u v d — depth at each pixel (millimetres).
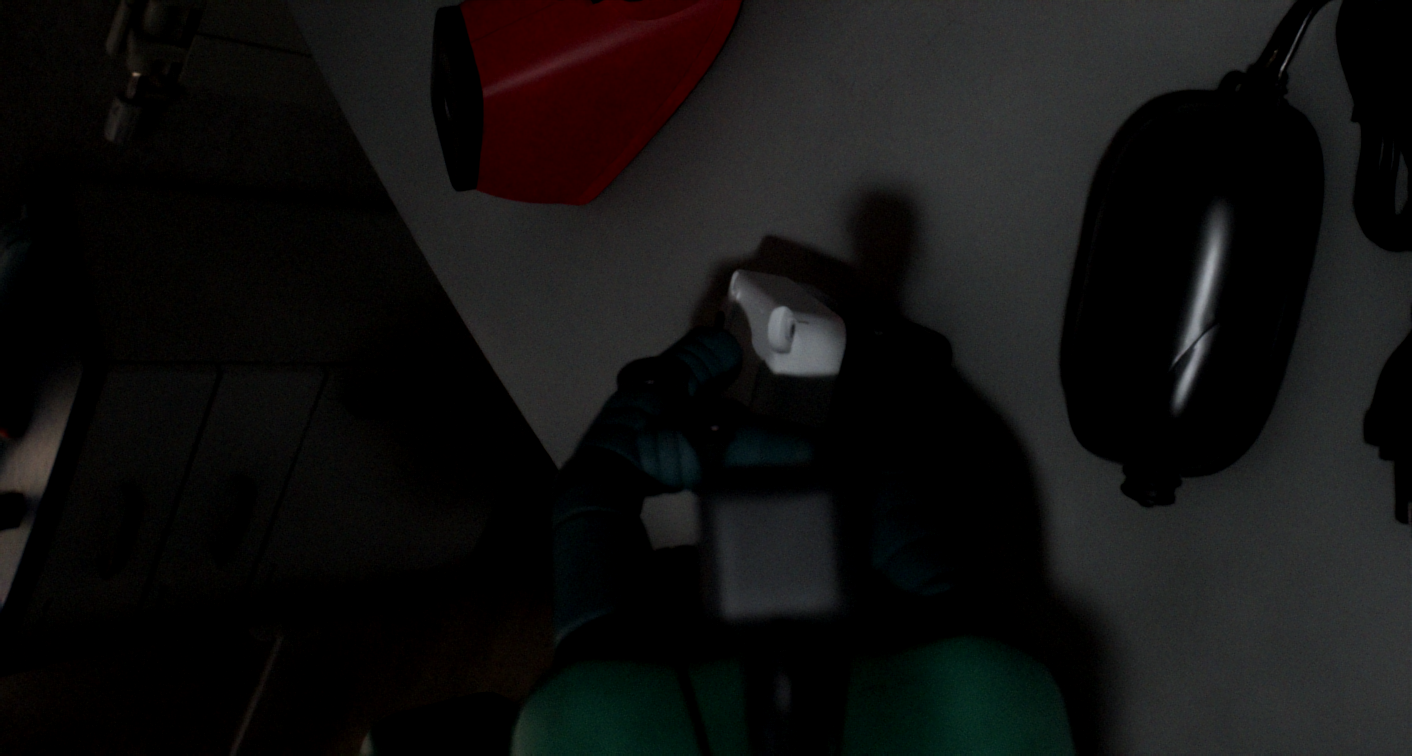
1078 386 256
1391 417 235
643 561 190
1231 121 259
